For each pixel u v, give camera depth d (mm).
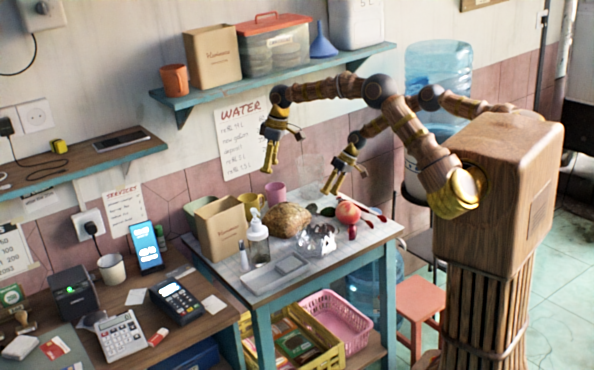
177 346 1508
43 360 1493
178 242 2034
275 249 1880
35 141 1631
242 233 1871
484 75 2764
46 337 1575
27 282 1754
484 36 2665
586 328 2484
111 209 1836
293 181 2261
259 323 1706
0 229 1651
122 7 1651
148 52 1740
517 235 1419
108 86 1702
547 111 3212
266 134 1599
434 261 2436
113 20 1648
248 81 1775
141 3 1679
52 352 1516
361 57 1987
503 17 2702
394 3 2266
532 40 2901
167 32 1755
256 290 1644
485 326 1635
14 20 1499
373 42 2047
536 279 2816
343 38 1991
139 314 1634
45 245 1750
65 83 1627
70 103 1653
